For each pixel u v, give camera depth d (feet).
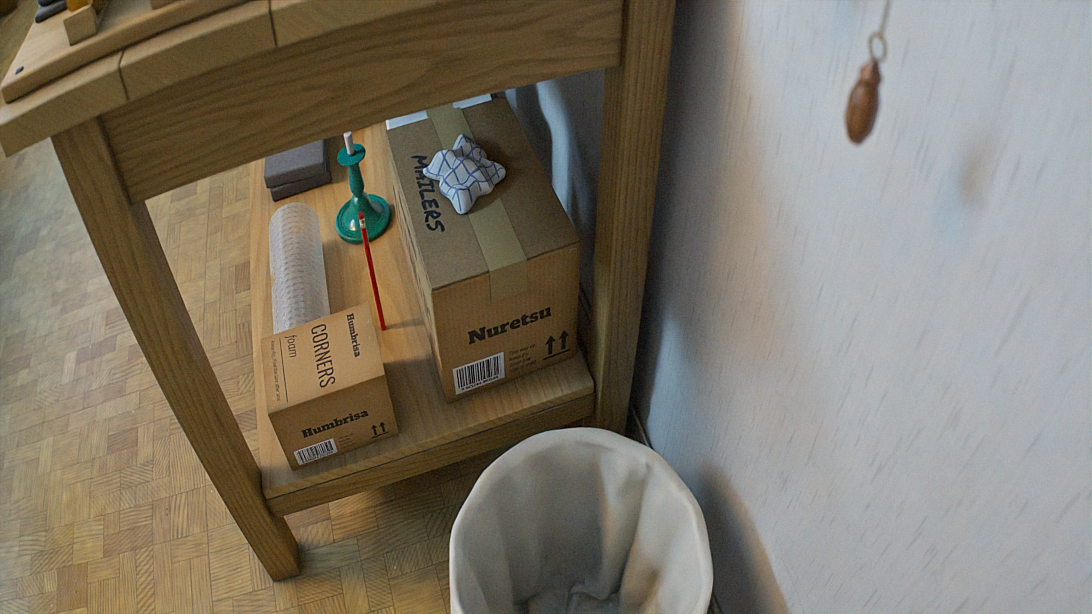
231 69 1.676
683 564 2.314
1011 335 1.113
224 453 2.494
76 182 1.606
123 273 1.849
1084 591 0.943
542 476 2.609
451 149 3.147
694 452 2.852
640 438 3.440
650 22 2.035
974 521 1.278
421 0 1.621
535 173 3.041
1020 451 1.119
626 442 2.481
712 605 2.884
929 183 1.281
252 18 1.473
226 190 4.993
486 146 3.162
